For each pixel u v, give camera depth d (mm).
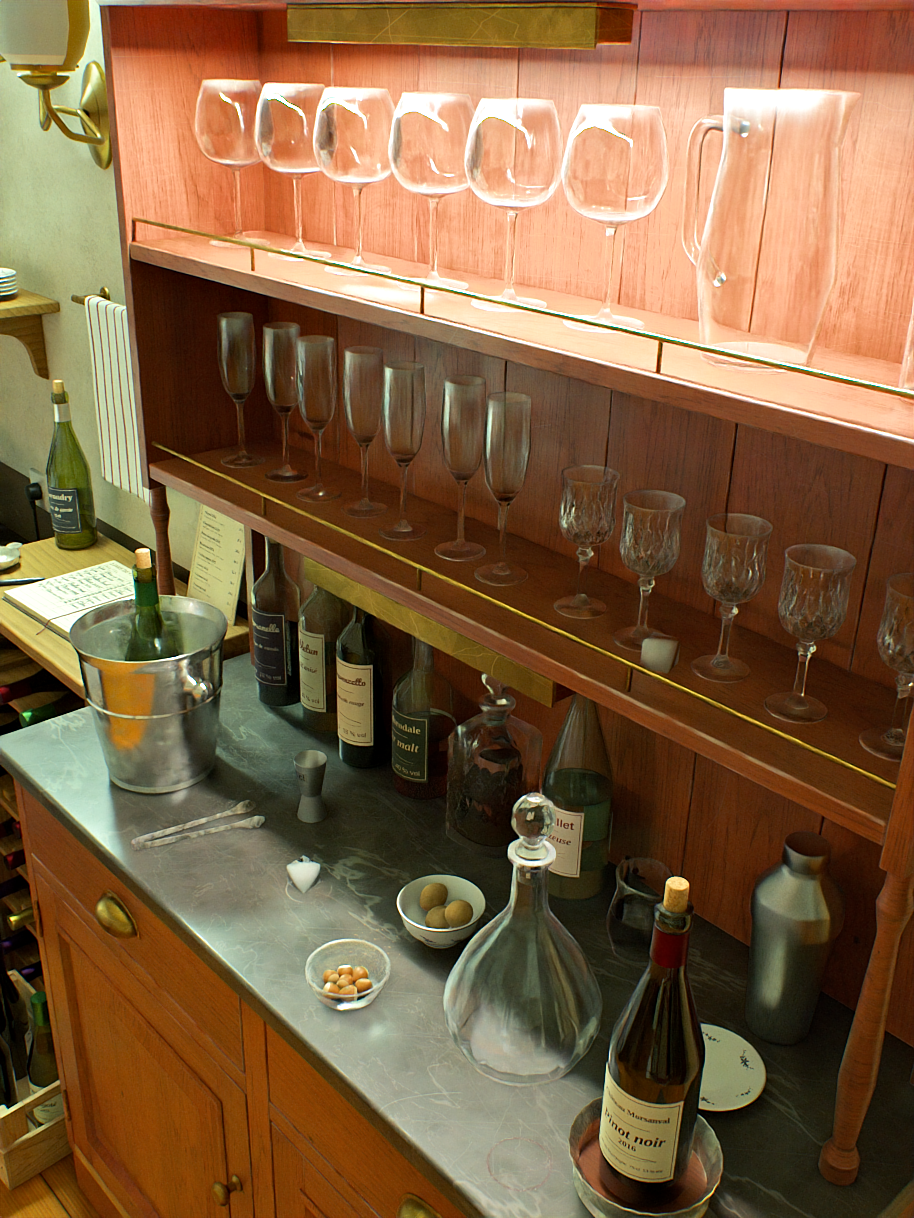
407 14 1111
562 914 1437
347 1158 1301
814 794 998
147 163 1571
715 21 1110
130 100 1529
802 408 921
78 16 1753
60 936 1834
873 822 962
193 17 1548
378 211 1527
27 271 2407
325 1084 1292
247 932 1395
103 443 2204
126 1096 1813
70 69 1796
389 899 1455
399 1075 1207
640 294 1257
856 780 1009
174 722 1591
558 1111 1171
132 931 1584
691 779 1388
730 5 970
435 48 1379
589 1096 1188
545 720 1551
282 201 1669
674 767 1403
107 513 2432
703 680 1164
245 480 1660
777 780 1023
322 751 1754
